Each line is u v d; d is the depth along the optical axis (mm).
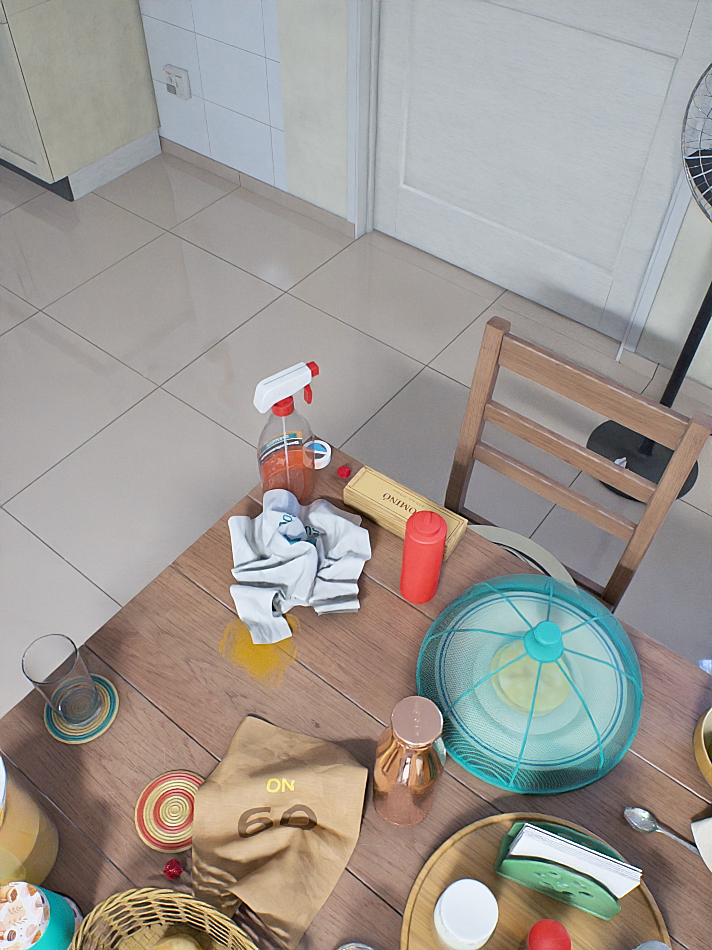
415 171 2752
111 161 3225
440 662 1080
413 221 2897
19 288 2815
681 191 2104
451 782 1001
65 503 2209
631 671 1006
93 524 2165
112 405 2451
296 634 1131
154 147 3369
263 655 1109
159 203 3164
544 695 1037
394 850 948
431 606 1162
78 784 994
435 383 2523
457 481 1581
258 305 2761
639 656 1113
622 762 1017
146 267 2895
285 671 1095
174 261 2919
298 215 3113
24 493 2230
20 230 3043
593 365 2583
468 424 1479
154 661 1102
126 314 2726
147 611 1152
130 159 3298
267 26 2648
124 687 1077
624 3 1980
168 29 2951
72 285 2827
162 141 3385
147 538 2137
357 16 2397
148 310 2740
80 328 2679
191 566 1202
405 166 2776
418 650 1117
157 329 2677
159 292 2803
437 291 2818
